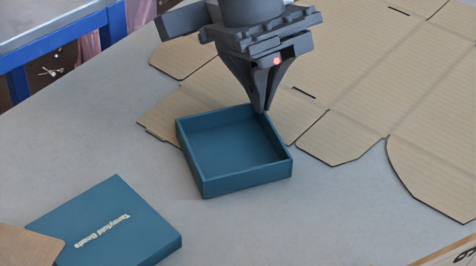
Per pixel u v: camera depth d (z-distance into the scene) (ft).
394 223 2.145
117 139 2.364
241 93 2.534
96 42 6.100
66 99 2.498
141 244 1.996
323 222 2.140
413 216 2.167
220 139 2.350
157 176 2.252
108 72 2.610
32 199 2.169
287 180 2.257
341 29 2.829
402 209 2.186
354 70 2.647
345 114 2.473
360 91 2.562
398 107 2.507
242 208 2.169
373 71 2.647
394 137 2.399
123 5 3.039
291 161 2.201
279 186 2.238
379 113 2.481
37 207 2.147
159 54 2.679
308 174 2.278
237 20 2.063
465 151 2.360
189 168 2.281
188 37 2.761
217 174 2.238
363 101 2.524
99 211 2.076
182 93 2.525
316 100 2.520
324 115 2.466
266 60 2.006
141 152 2.325
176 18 2.316
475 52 2.748
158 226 2.043
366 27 2.844
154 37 2.770
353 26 2.846
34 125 2.400
